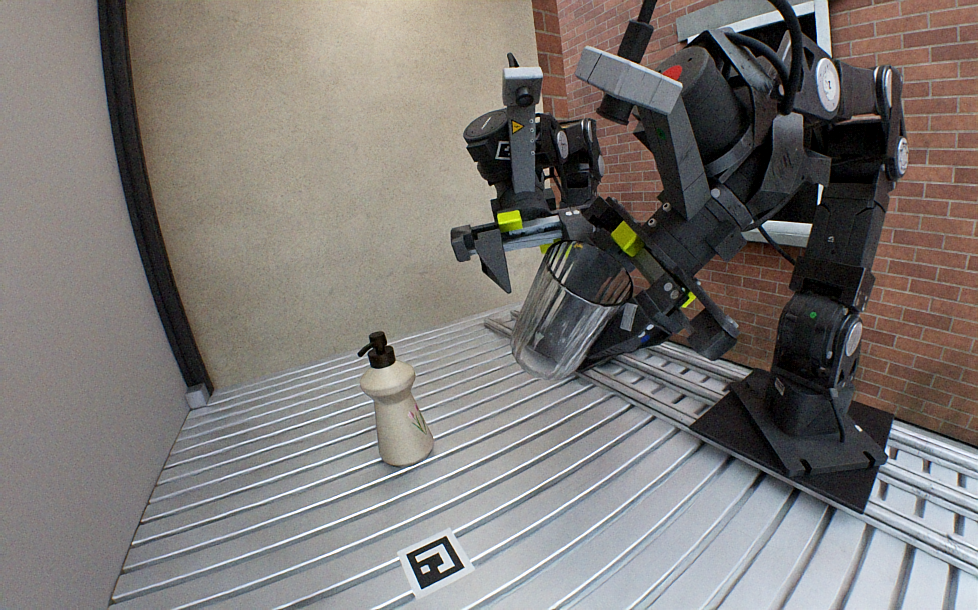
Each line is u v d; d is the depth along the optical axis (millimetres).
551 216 360
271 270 777
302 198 779
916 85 958
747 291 1974
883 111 219
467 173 991
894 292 1265
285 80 687
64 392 256
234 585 254
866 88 205
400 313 981
